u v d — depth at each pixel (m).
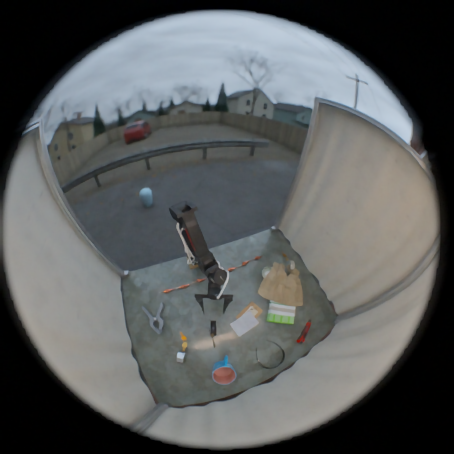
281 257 0.862
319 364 0.263
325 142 0.453
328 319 0.549
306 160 0.595
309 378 0.211
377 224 0.322
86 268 0.384
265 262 0.835
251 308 0.640
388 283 0.243
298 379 0.247
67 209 0.281
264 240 0.953
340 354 0.231
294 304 0.629
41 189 0.141
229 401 0.268
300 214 0.787
